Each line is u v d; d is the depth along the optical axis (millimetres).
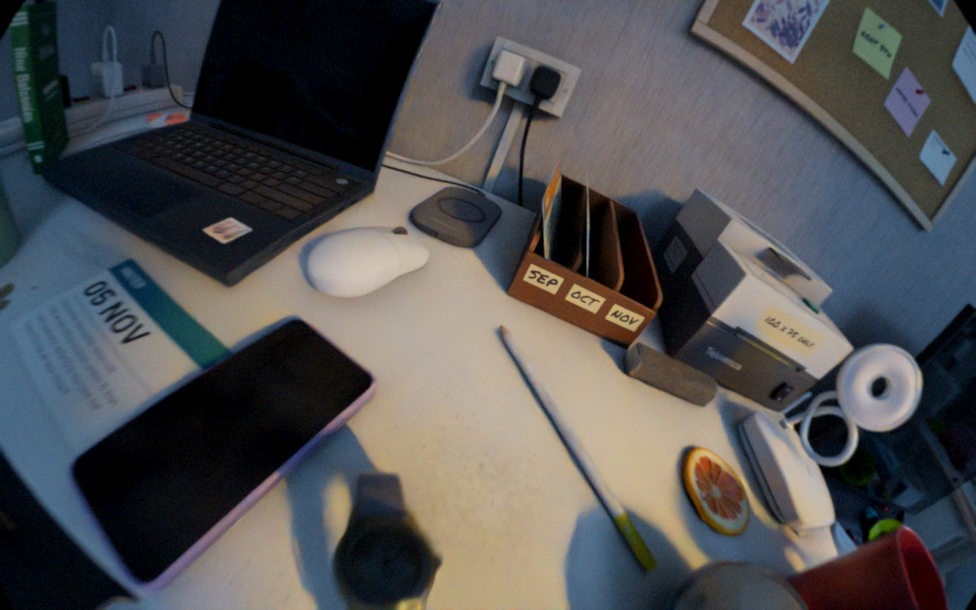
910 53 230
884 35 235
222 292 203
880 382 534
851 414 191
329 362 184
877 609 91
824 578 135
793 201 422
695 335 306
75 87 452
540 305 316
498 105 420
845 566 127
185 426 125
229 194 261
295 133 348
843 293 469
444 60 441
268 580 106
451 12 398
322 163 355
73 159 210
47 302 131
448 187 444
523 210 504
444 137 511
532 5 373
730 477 232
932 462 408
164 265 197
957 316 277
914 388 159
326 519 135
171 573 84
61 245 163
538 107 424
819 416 631
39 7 115
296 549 120
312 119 341
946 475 415
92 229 187
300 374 171
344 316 230
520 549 154
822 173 383
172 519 97
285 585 108
